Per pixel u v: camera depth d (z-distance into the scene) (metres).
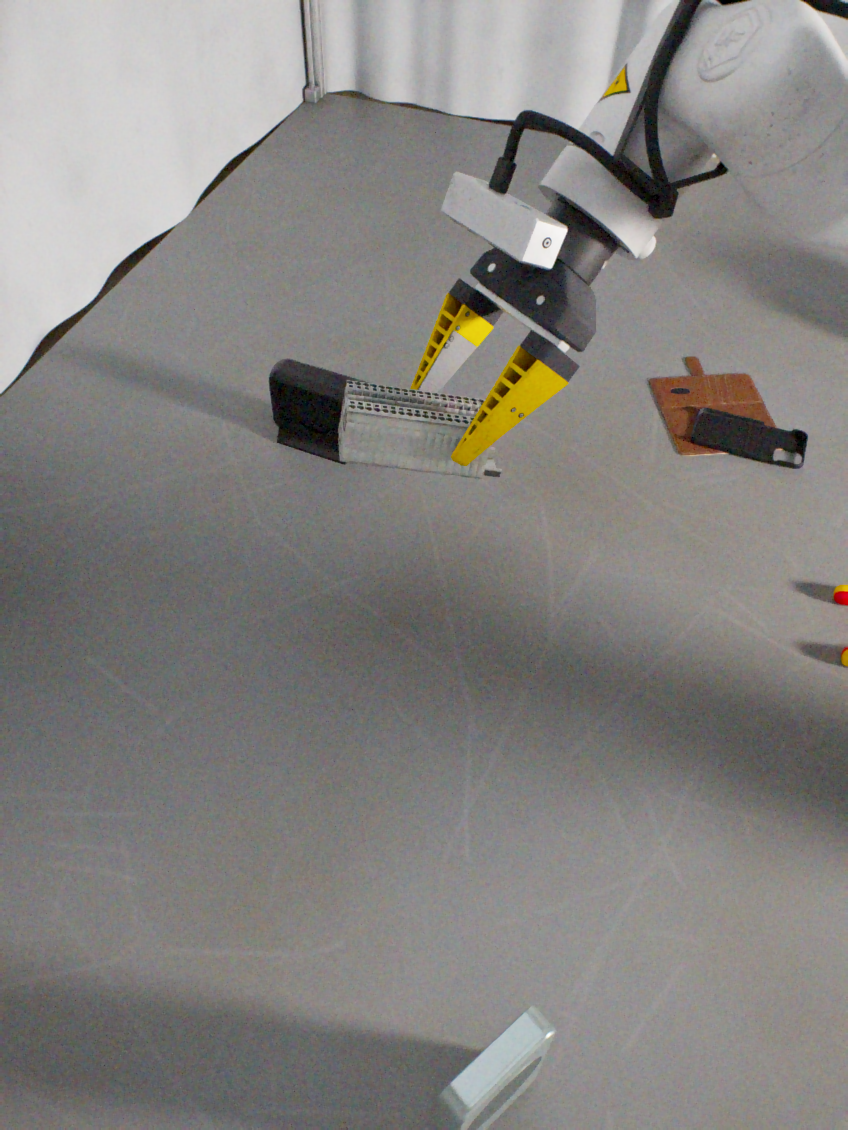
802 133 0.485
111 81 1.011
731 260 1.151
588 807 0.679
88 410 0.949
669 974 0.605
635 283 1.115
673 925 0.625
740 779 0.695
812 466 0.915
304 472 0.897
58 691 0.734
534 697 0.738
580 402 0.971
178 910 0.625
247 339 1.030
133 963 0.603
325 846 0.656
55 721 0.717
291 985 0.596
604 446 0.929
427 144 1.331
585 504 0.876
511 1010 0.589
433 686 0.743
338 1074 0.564
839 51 0.480
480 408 0.592
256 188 1.243
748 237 1.186
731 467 0.912
